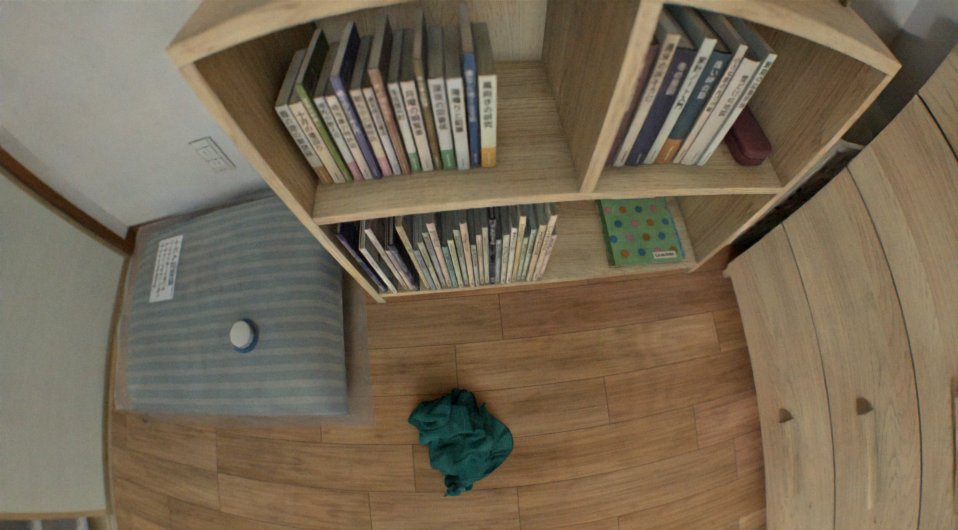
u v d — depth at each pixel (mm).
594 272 763
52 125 421
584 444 683
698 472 636
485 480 664
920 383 229
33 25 209
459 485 626
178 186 767
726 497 602
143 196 765
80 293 664
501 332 783
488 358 763
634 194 465
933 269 221
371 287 716
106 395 705
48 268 541
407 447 694
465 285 763
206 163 706
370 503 647
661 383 721
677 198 822
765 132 474
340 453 689
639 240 777
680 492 623
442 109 375
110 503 574
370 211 457
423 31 345
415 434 705
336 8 201
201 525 597
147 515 585
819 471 407
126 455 649
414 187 467
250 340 598
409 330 791
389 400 733
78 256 664
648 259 759
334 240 534
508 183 464
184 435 689
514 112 513
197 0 360
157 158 652
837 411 395
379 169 466
